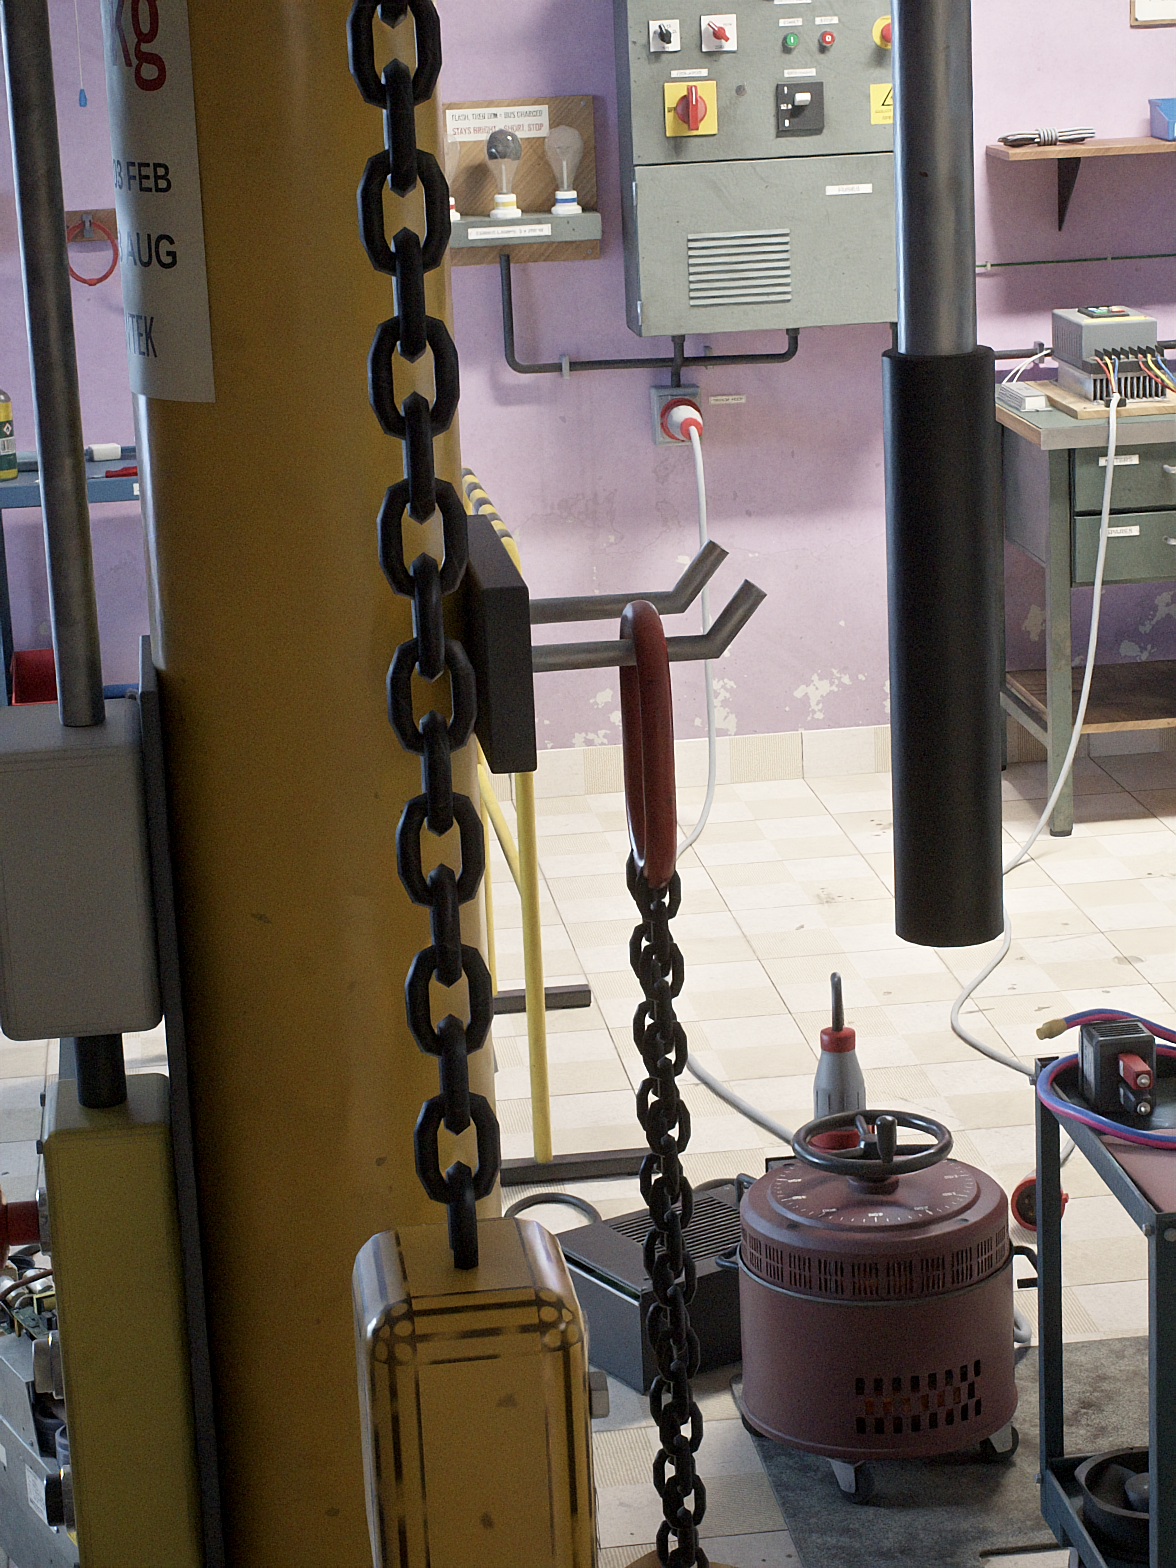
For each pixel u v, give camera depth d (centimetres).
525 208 689.1
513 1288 79.9
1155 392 670.0
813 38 670.1
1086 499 656.4
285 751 147.3
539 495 705.5
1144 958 597.1
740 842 680.2
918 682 98.5
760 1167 508.4
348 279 143.1
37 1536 386.9
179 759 150.3
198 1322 153.8
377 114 142.4
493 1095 157.6
